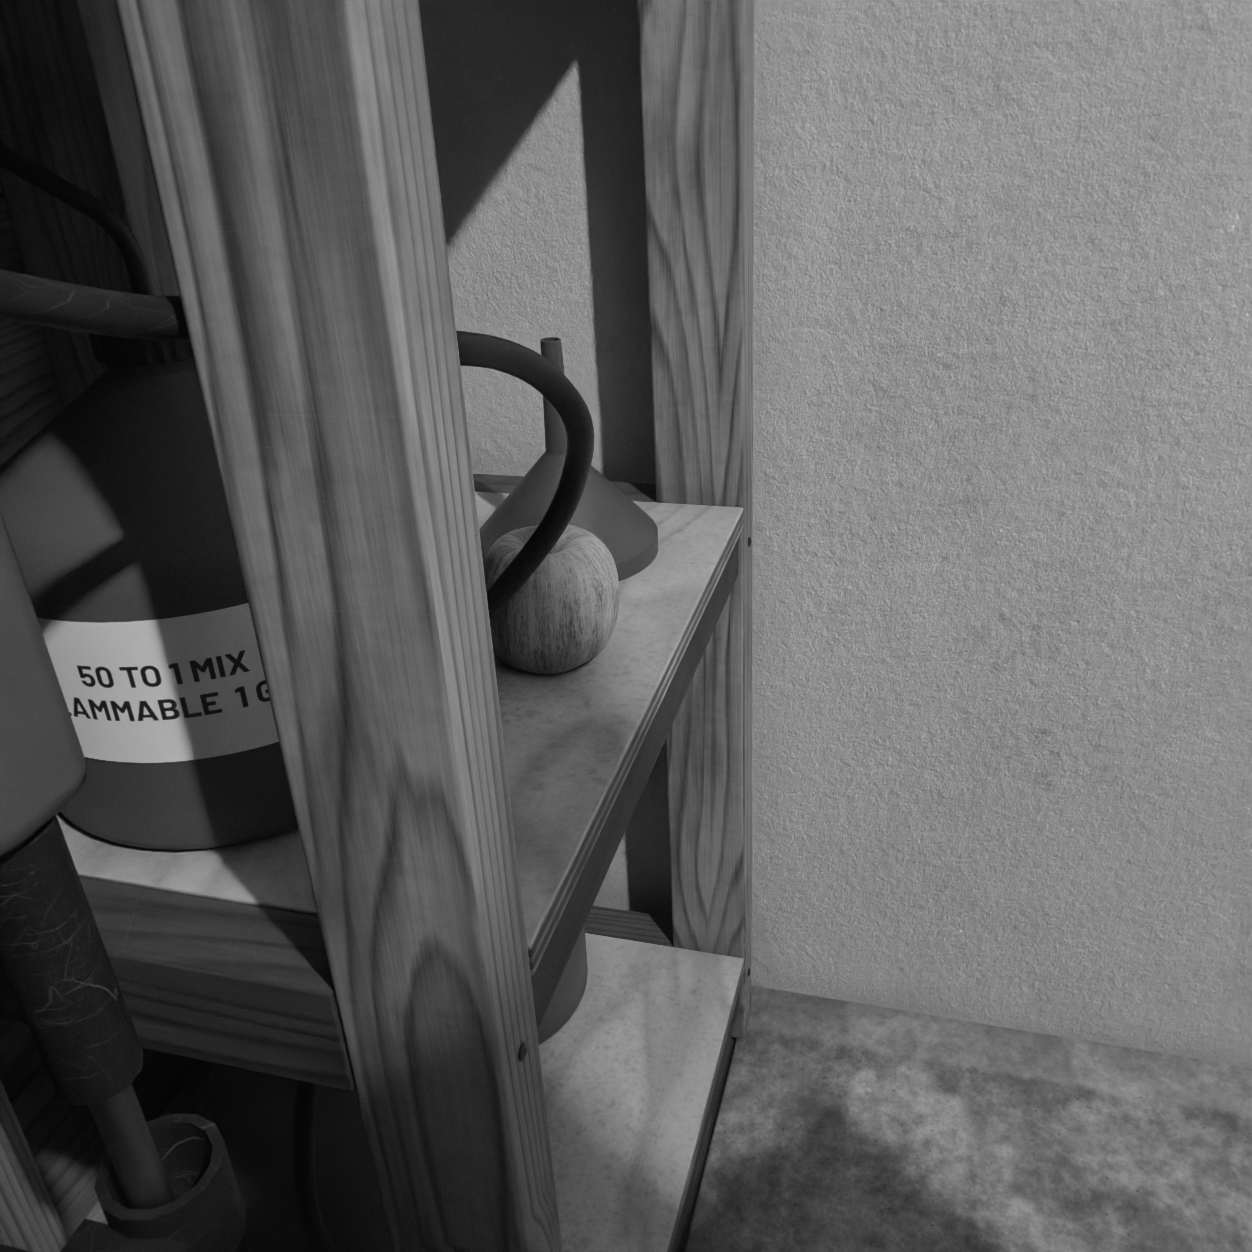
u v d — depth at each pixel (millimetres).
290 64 277
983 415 816
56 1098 856
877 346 814
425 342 317
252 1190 717
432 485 329
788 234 795
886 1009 1091
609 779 543
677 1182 829
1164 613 847
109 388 481
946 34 716
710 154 720
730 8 680
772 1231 901
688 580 723
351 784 381
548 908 468
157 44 284
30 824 319
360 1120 696
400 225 298
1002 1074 1020
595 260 839
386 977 421
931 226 769
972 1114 985
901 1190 926
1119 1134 962
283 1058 459
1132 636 862
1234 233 724
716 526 795
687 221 742
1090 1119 975
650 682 618
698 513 816
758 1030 1076
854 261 792
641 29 698
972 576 873
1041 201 745
